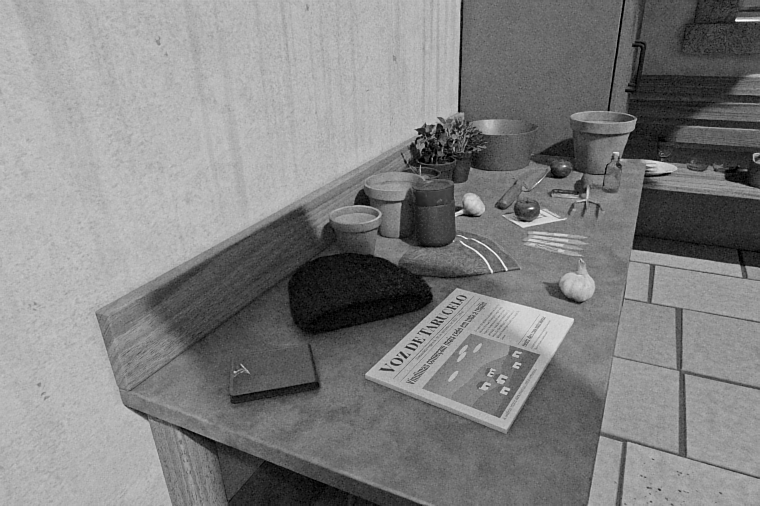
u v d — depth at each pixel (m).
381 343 0.801
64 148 0.617
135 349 0.714
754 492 1.488
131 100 0.685
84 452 0.707
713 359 2.032
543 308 0.876
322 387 0.713
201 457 0.793
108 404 0.729
